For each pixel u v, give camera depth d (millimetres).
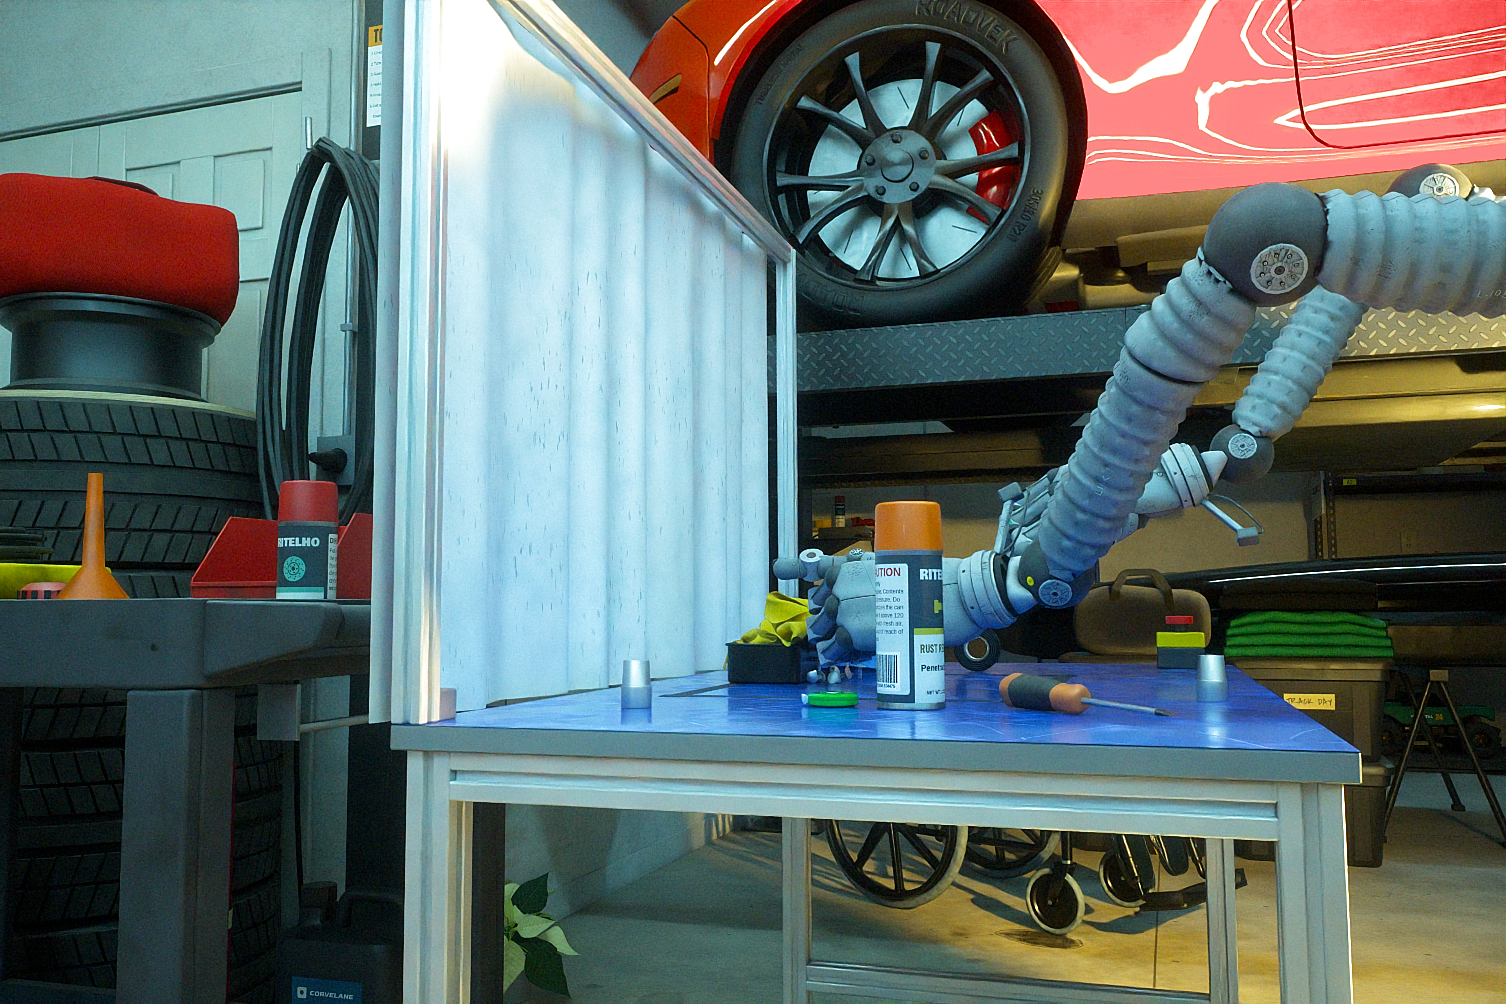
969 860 3767
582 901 3360
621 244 1598
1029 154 2300
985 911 3304
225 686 1179
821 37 2439
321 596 1379
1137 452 1192
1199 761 839
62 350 2266
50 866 2036
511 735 999
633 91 1512
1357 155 2129
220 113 2910
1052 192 2272
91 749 2086
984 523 7315
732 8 2491
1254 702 1214
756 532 2100
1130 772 852
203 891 1139
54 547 2089
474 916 1625
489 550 1242
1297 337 1616
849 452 3861
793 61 2454
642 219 1631
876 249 2410
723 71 2475
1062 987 1944
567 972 2773
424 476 1043
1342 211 1042
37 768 2045
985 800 900
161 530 2171
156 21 2993
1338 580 3908
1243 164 2183
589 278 1505
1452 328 2011
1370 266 1038
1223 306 1088
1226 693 1230
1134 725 991
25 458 2083
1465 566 4252
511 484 1325
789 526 2159
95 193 2328
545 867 3190
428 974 1026
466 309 1199
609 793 980
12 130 3104
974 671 1795
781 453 2174
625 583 1564
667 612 1696
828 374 2354
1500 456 3692
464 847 1045
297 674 1273
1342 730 3872
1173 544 6959
